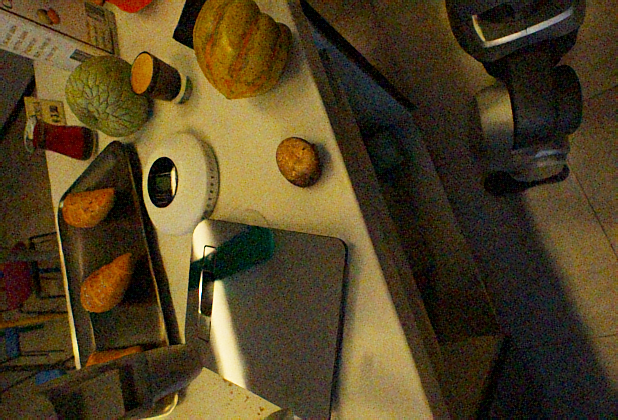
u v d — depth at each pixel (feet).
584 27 3.055
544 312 3.197
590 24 3.032
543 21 1.175
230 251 1.218
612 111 2.941
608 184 2.950
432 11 3.814
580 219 3.055
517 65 1.330
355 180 1.067
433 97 3.797
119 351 1.598
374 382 0.975
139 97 1.529
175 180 1.329
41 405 0.361
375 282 0.977
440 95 3.754
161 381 0.556
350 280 1.023
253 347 1.149
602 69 2.982
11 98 10.598
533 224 3.254
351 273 1.021
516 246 3.331
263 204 1.225
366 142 3.481
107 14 1.816
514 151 1.703
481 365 2.354
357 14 2.879
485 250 3.484
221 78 1.034
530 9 1.165
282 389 1.076
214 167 1.344
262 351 1.126
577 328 3.058
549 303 3.176
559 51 1.355
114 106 1.463
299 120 1.138
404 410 0.925
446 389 1.752
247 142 1.274
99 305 1.615
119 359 0.543
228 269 1.223
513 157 1.724
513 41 1.242
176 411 1.501
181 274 1.493
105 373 0.495
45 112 2.143
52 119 2.151
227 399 1.319
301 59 1.136
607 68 2.963
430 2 3.828
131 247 1.706
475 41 1.309
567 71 1.327
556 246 3.151
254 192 1.251
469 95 3.587
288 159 1.019
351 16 2.659
